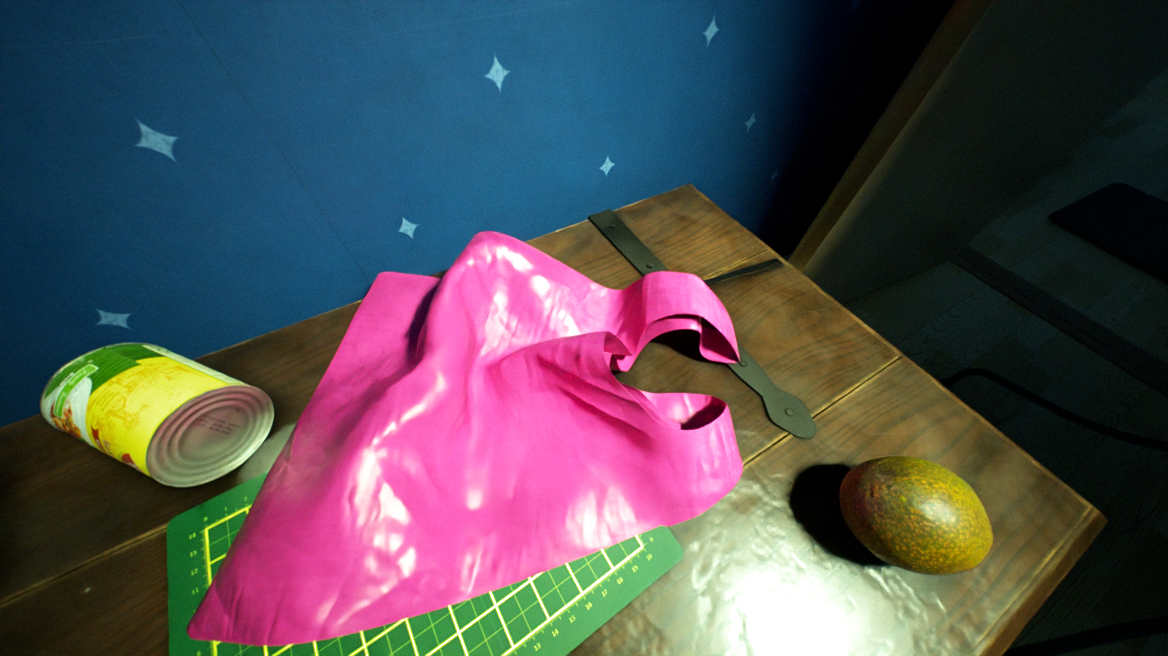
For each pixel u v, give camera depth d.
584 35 0.369
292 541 0.221
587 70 0.396
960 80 0.495
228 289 0.373
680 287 0.335
